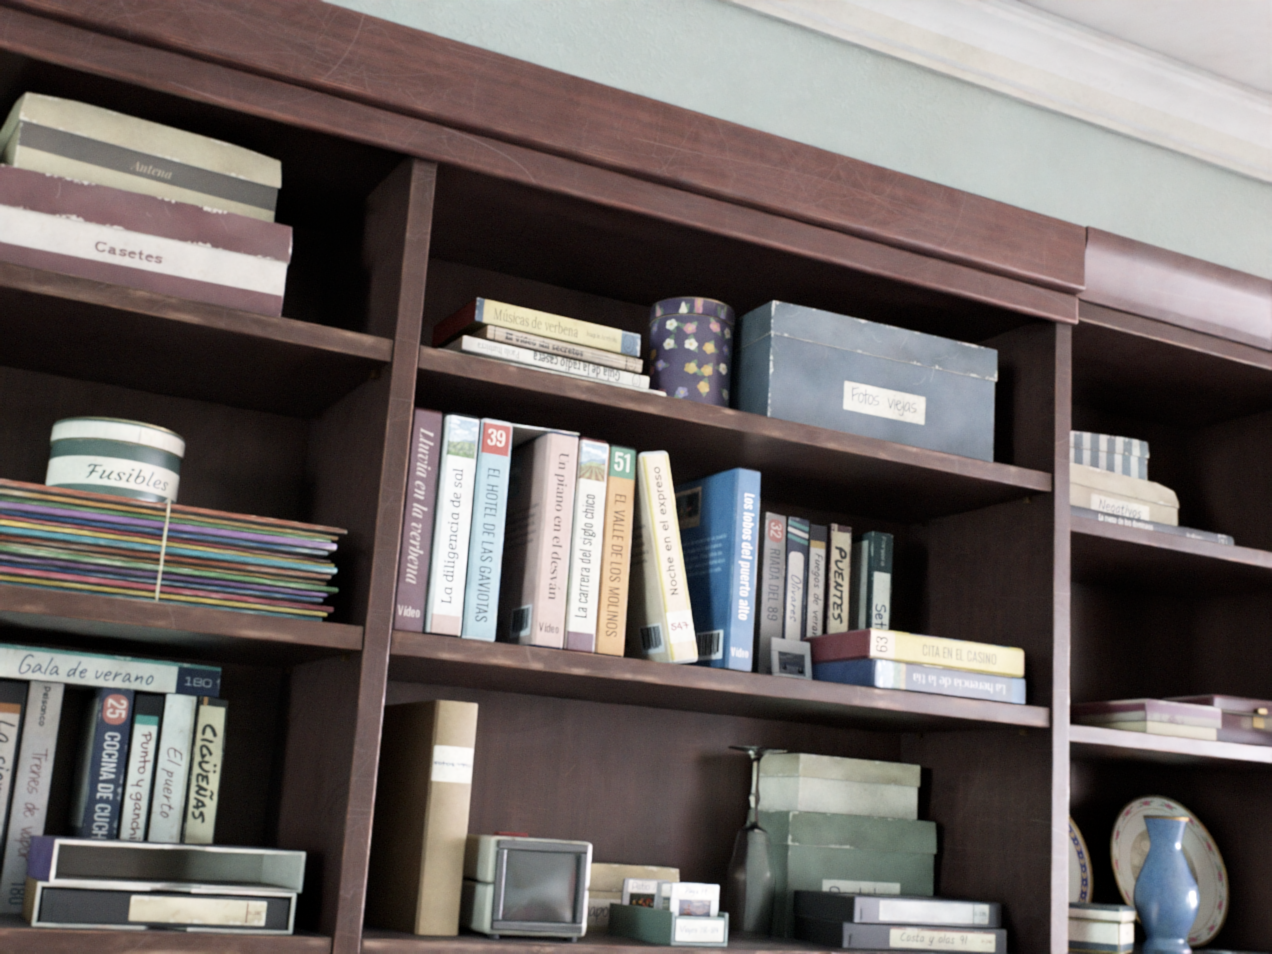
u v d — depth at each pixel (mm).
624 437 1576
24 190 1277
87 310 1277
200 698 1390
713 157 1522
